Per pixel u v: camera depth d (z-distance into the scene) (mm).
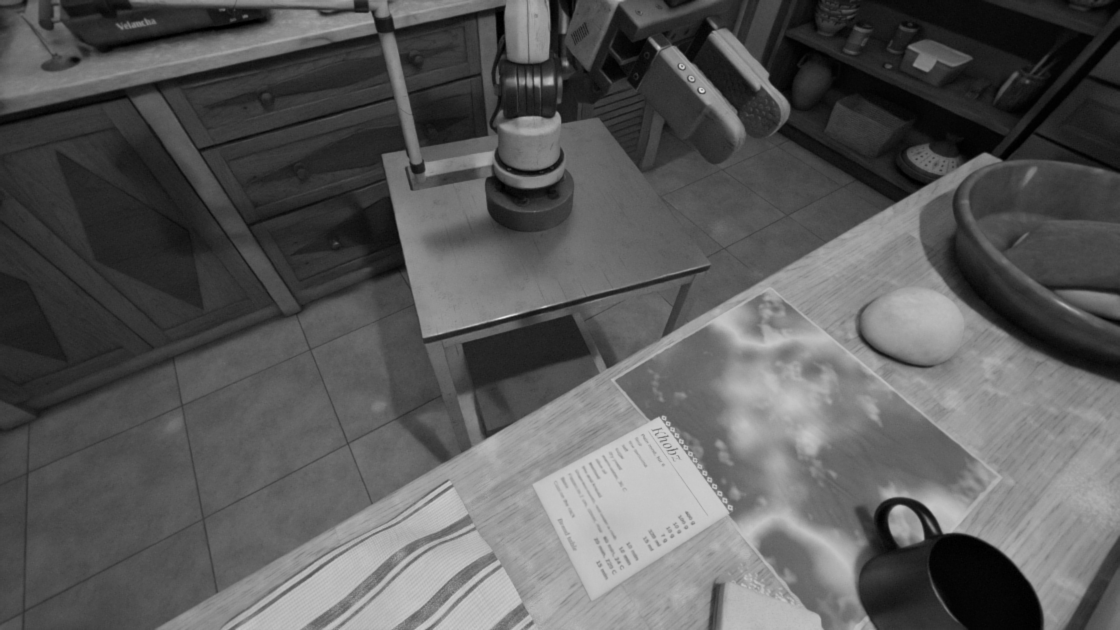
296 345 1607
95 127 1031
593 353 1429
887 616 409
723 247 1944
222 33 1084
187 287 1402
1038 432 550
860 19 2196
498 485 501
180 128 1116
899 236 756
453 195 854
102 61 990
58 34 1066
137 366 1520
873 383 586
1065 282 624
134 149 1097
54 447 1373
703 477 507
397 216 816
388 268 1821
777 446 533
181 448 1378
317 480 1328
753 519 484
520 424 545
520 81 637
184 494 1298
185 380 1517
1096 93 1410
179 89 1066
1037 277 641
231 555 1207
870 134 2130
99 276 1245
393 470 1349
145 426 1418
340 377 1533
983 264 633
